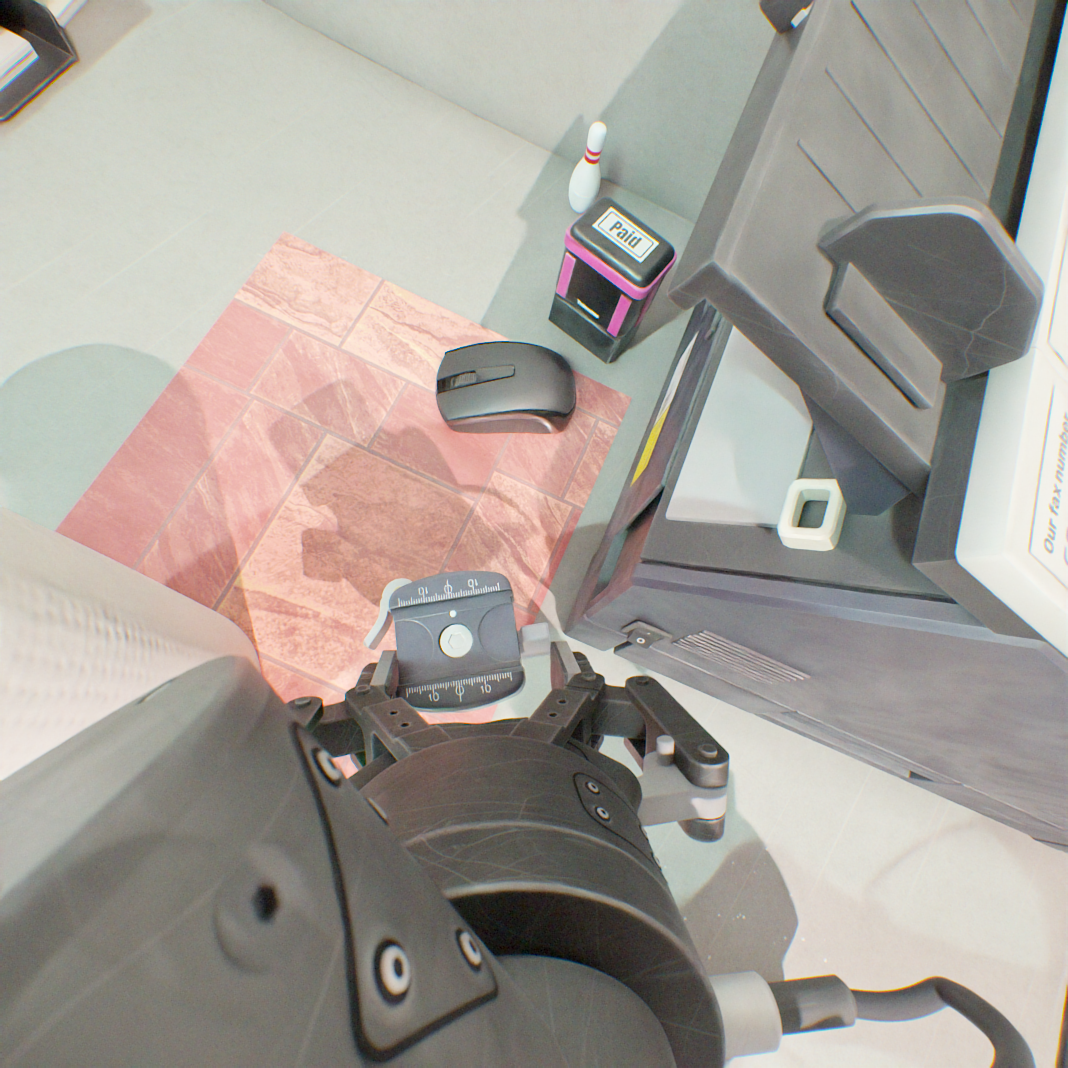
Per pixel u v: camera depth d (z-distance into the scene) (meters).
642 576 0.253
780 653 0.263
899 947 0.387
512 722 0.185
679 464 0.273
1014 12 0.225
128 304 0.417
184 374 0.409
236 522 0.388
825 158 0.159
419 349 0.445
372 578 0.393
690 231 0.523
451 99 0.513
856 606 0.201
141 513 0.379
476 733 0.177
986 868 0.411
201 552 0.379
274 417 0.411
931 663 0.210
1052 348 0.163
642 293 0.390
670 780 0.164
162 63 0.475
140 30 0.480
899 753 0.342
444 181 0.492
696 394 0.297
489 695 0.223
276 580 0.382
